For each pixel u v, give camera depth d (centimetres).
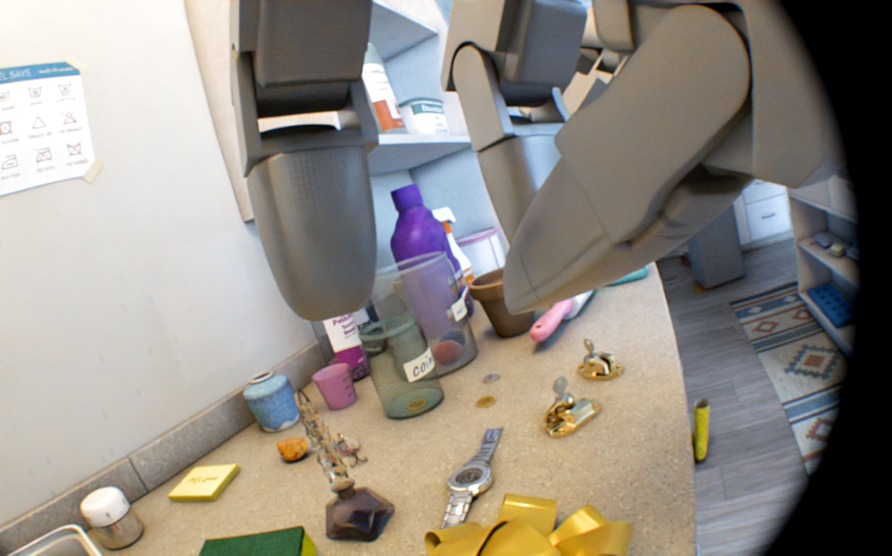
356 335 74.7
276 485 45.5
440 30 119.2
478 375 59.0
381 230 117.5
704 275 244.9
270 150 7.7
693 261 266.2
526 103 10.7
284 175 7.7
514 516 24.8
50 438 41.6
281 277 8.2
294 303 8.3
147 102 65.7
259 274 80.2
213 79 75.0
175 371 61.3
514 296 6.3
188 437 57.8
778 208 239.1
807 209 139.5
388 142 76.1
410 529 31.6
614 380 42.2
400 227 83.2
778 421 101.5
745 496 83.5
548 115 10.9
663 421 31.1
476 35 9.5
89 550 25.4
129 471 48.2
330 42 7.2
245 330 74.6
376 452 47.2
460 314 64.6
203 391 64.5
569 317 66.1
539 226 5.4
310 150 7.8
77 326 49.6
